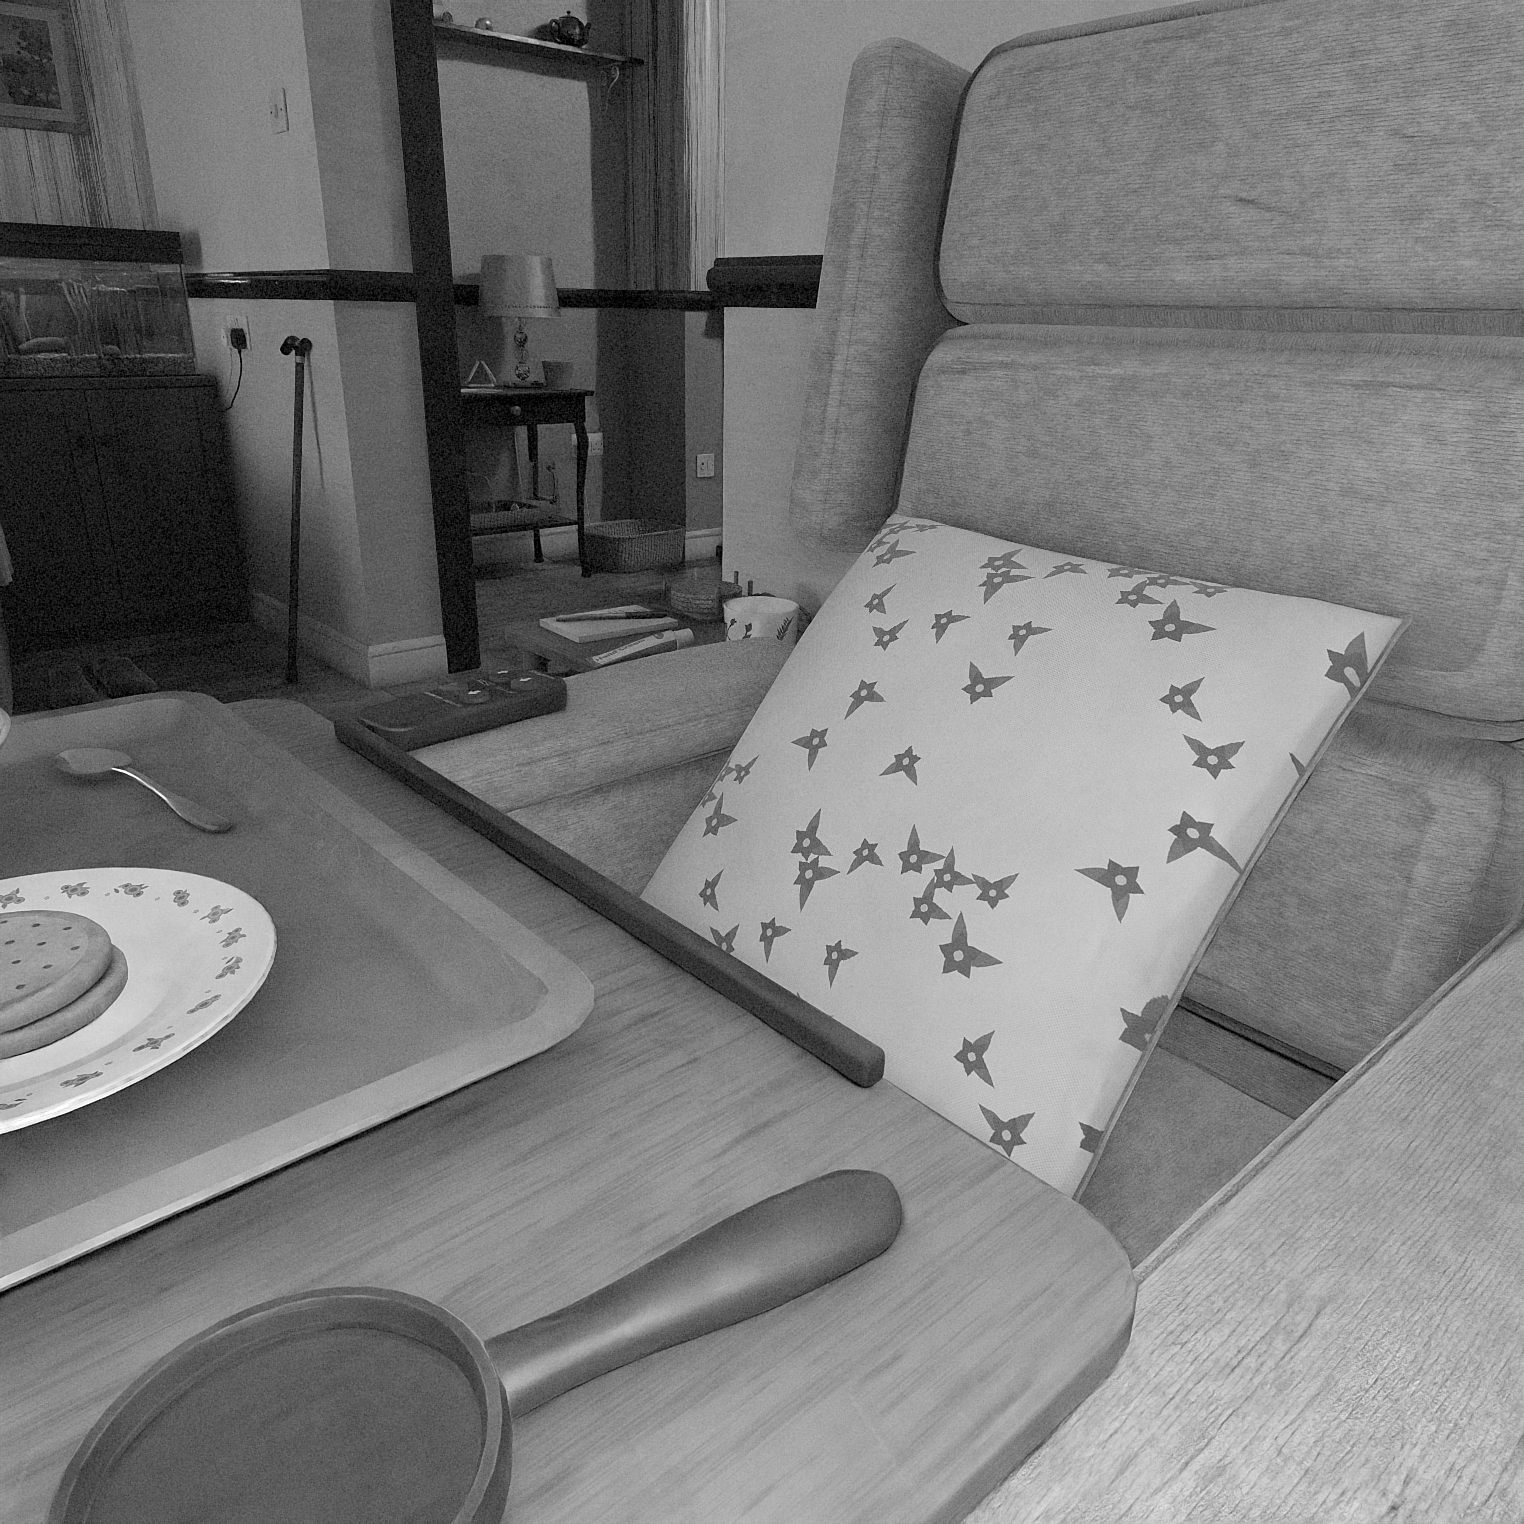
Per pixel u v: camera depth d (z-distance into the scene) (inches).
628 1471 9.25
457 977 15.55
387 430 109.83
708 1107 13.50
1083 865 23.55
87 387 120.21
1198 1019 32.66
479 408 148.03
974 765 25.61
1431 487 24.51
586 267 170.23
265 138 105.98
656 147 162.87
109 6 124.09
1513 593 23.68
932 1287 11.07
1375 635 23.99
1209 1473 11.79
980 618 27.63
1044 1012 22.88
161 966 15.36
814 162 57.91
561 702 33.68
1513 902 25.37
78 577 125.23
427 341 109.46
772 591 67.77
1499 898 25.13
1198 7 28.19
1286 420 26.64
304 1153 11.58
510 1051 13.13
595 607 149.72
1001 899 23.89
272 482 124.84
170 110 122.16
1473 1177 16.38
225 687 115.53
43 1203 11.64
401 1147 12.75
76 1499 8.46
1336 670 23.83
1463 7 23.56
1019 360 32.02
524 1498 9.02
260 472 126.89
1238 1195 16.13
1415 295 24.93
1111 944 22.95
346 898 17.72
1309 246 25.84
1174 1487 11.64
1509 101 23.10
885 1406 9.85
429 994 15.31
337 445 109.72
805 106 57.52
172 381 125.28
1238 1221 15.29
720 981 15.59
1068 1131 22.47
